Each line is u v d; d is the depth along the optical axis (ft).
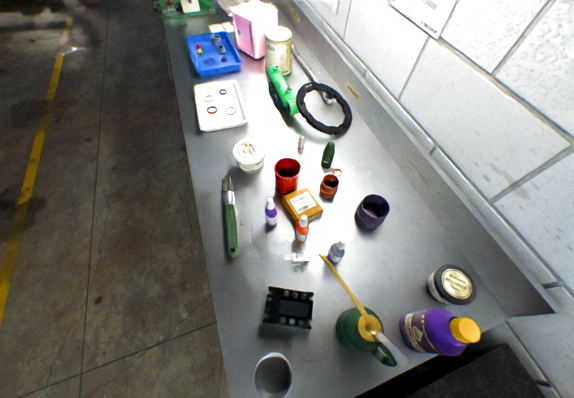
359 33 2.759
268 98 3.067
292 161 2.194
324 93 3.047
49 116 6.815
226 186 2.215
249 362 1.601
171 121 6.878
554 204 1.477
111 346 4.004
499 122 1.637
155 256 4.821
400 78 2.364
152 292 4.466
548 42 1.300
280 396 1.427
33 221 5.124
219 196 2.274
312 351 1.646
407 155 2.351
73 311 4.257
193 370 3.871
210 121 2.790
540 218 1.569
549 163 1.454
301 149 2.538
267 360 1.602
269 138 2.695
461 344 1.234
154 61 8.437
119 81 7.773
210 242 2.031
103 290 4.456
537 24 1.323
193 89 3.113
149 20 10.003
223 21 4.122
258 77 3.299
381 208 2.111
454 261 2.015
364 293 1.856
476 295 1.876
